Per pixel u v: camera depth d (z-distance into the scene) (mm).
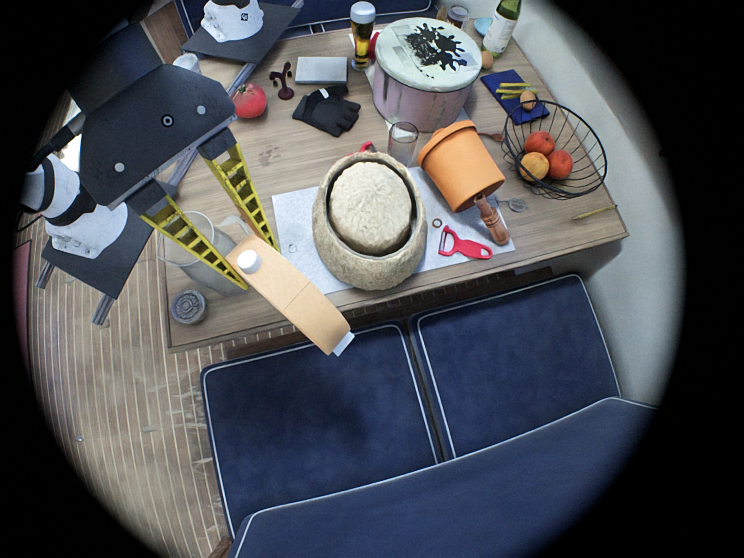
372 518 602
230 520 711
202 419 1210
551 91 870
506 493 556
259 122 763
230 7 737
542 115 706
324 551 524
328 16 1192
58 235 579
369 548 513
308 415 796
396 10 1225
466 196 589
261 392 807
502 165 734
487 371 830
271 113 772
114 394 1226
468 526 499
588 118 766
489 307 878
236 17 768
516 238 678
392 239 536
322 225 562
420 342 853
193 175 717
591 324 866
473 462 706
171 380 1253
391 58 632
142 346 1291
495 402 804
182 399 1231
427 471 727
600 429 651
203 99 182
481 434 778
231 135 207
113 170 163
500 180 580
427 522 543
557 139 765
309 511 667
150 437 1181
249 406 797
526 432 778
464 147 582
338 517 624
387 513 604
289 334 952
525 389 818
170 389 1242
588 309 880
